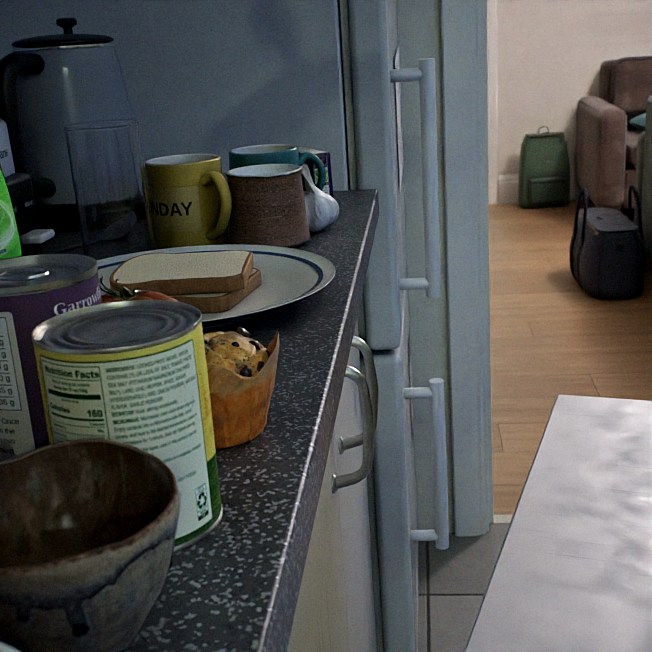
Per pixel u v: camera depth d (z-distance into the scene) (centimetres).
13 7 133.3
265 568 43.5
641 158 410.8
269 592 41.7
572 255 413.5
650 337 344.0
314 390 63.7
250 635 38.9
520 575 62.2
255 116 135.3
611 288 385.6
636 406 86.6
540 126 576.4
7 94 109.6
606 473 74.8
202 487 45.9
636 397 293.6
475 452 216.3
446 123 194.3
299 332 75.6
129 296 63.3
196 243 103.4
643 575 61.6
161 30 132.7
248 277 83.6
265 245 95.2
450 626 190.9
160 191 102.0
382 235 139.2
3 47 135.1
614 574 61.8
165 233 103.5
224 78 134.0
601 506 70.0
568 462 76.9
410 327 210.0
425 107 136.6
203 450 45.7
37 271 54.1
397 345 144.5
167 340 42.7
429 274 144.1
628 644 55.2
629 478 73.8
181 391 43.8
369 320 143.4
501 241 496.3
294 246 103.6
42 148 117.2
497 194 589.0
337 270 93.3
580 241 398.2
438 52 192.0
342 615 106.2
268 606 40.8
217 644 38.5
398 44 183.1
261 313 81.1
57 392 43.1
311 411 60.3
